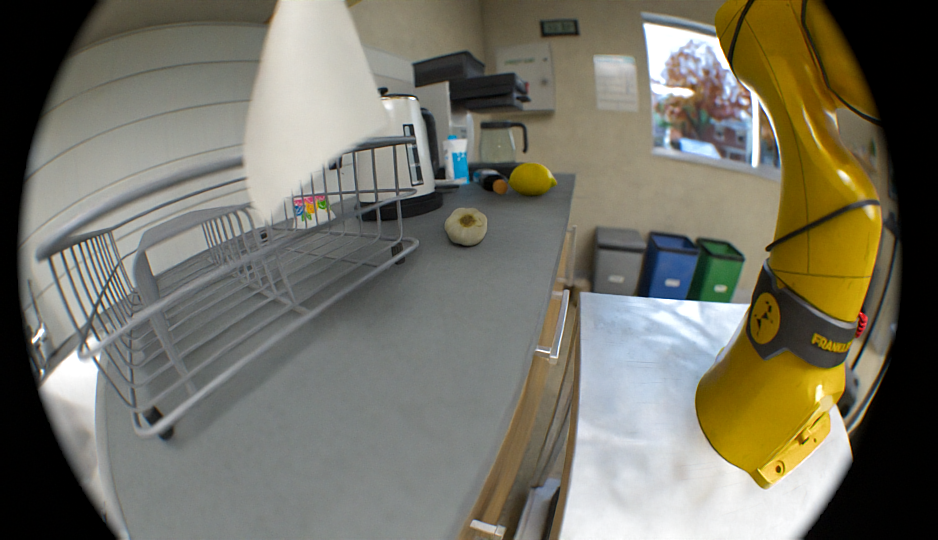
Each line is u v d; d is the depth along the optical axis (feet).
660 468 0.406
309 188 2.045
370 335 0.557
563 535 0.331
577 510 0.380
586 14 3.874
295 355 0.489
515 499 2.160
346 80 0.286
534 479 1.894
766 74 0.225
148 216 0.850
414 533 0.196
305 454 0.283
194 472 0.182
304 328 0.581
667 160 4.439
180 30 0.619
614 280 4.891
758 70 0.249
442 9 3.371
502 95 2.330
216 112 1.150
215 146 1.218
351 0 0.423
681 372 0.668
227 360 0.448
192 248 1.177
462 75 2.367
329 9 0.242
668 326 0.896
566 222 1.359
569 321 5.131
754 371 0.342
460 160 2.484
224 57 1.042
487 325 0.570
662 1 2.887
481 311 0.621
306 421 0.340
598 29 3.934
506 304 0.640
